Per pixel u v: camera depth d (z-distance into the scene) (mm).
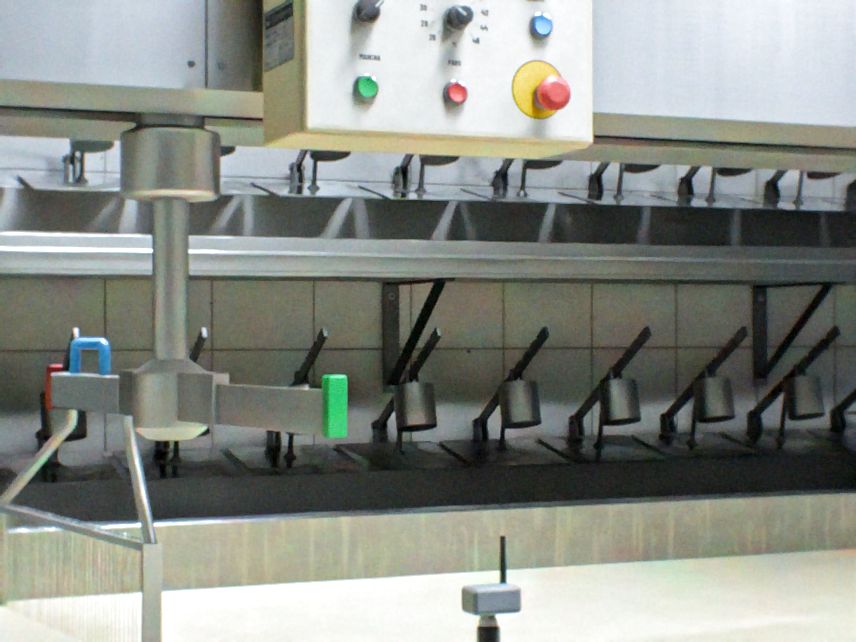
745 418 4392
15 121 2240
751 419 4342
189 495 3730
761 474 4312
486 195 3896
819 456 4381
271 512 3803
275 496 3807
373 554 3138
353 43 1849
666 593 2944
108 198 3667
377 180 3999
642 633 2546
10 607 2810
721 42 2238
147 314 3781
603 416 3927
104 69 1918
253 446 3874
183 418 2156
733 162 2792
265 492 3798
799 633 2543
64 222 3629
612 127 2323
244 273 3454
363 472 3890
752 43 2257
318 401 1858
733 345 3965
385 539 3148
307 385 3618
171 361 2192
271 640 2496
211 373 2085
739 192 4392
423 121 1880
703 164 2823
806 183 4474
